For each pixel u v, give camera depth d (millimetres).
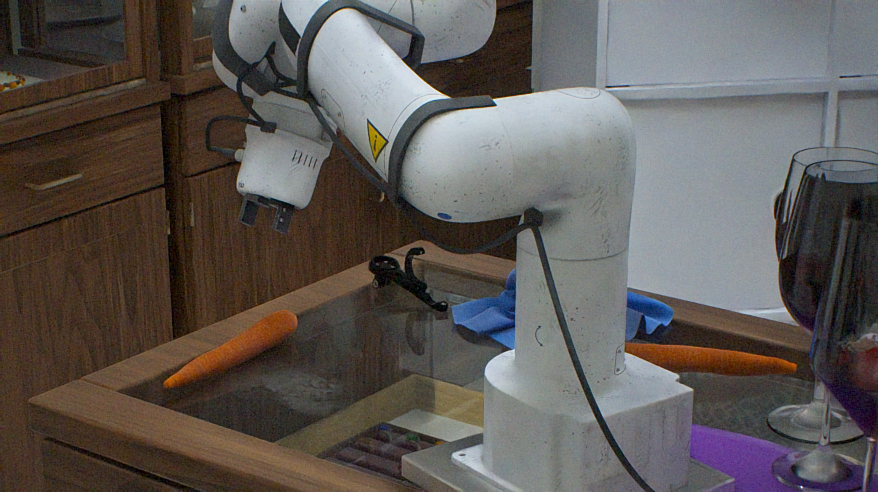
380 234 3621
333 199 3474
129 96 2991
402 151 1249
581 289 1309
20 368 2953
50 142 2898
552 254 1304
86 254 3008
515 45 3832
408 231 3682
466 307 1752
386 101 1268
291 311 1786
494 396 1355
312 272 3475
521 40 3845
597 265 1305
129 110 3019
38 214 2913
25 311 2933
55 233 2950
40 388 2997
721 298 3221
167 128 3153
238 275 3312
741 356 1608
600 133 1274
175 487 1507
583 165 1270
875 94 3116
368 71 1287
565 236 1297
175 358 1676
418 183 1250
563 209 1301
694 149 3113
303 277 3457
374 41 1301
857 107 3120
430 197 1249
